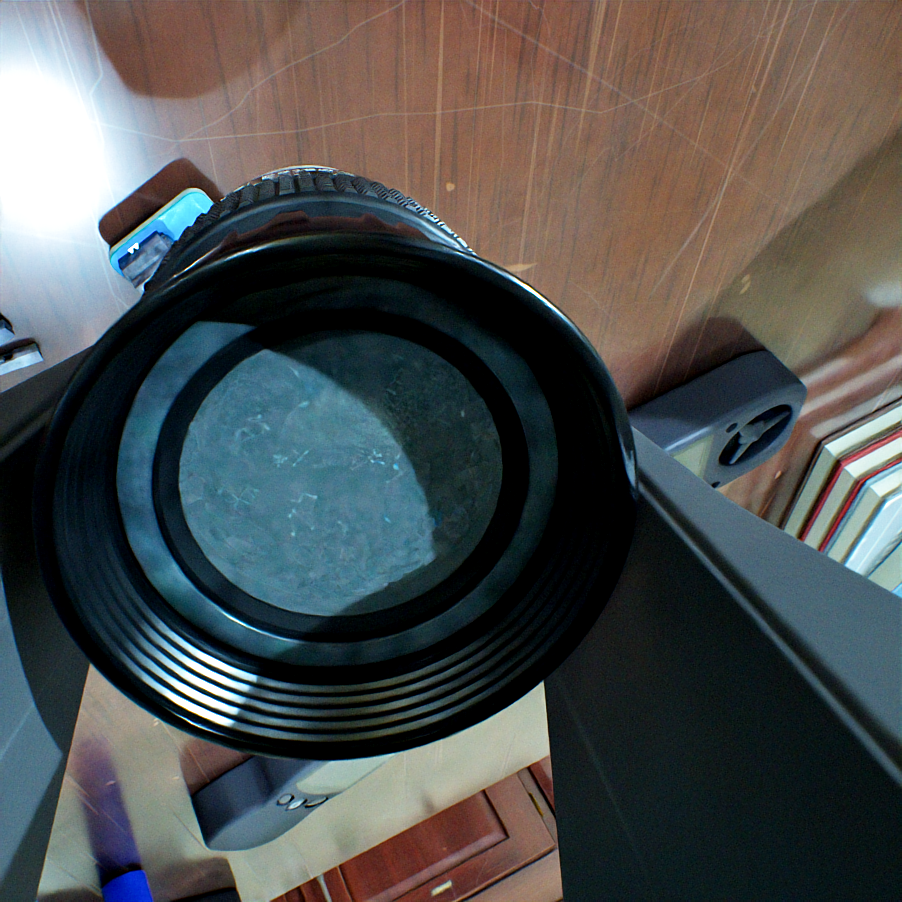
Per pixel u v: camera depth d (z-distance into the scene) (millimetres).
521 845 1771
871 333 316
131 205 142
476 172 171
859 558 402
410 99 152
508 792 1837
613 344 240
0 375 154
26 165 129
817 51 191
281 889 503
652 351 253
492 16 147
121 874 364
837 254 262
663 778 55
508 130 167
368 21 137
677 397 272
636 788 59
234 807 326
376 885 1713
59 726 68
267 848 432
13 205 132
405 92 150
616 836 62
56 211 136
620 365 250
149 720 275
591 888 66
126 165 136
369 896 1701
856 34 193
